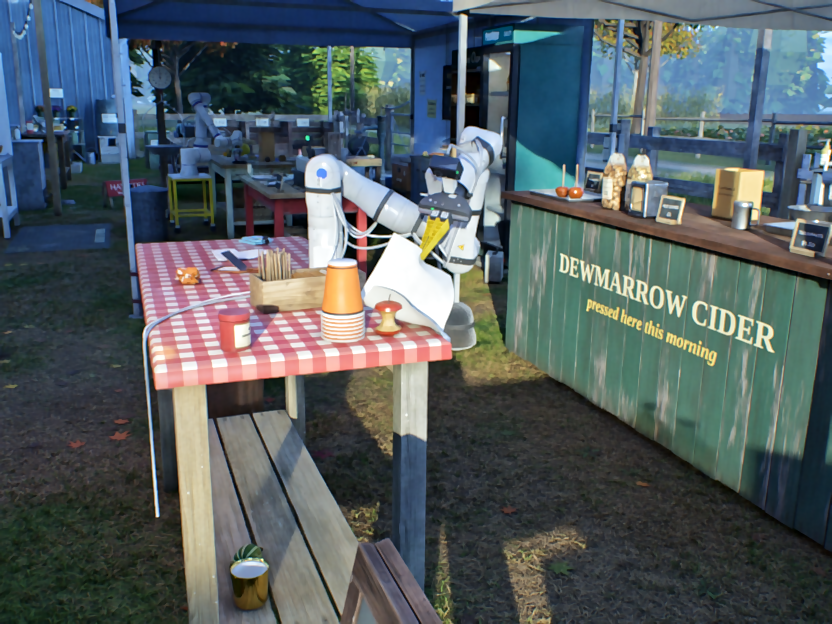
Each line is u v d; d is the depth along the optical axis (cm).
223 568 198.7
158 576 237.7
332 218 210.1
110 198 1036.0
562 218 385.1
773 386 265.8
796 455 258.7
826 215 490.2
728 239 284.0
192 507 159.0
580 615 221.1
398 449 173.8
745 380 277.8
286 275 189.8
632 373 340.7
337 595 188.2
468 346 457.8
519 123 635.0
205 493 159.3
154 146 866.1
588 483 299.2
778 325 261.7
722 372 288.4
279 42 953.0
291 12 949.5
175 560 244.2
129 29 894.7
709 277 291.0
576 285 377.8
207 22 920.5
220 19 924.6
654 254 320.2
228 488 239.8
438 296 181.0
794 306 254.8
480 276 654.3
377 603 91.4
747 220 306.1
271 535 214.1
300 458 260.4
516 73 623.9
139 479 296.8
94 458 314.7
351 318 162.8
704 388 298.2
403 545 178.3
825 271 236.6
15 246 766.8
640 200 332.7
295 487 240.8
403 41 1003.6
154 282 215.4
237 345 155.7
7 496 285.0
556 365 401.6
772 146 697.6
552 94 638.8
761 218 338.6
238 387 323.8
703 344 296.8
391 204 209.4
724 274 283.6
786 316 258.2
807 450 254.3
